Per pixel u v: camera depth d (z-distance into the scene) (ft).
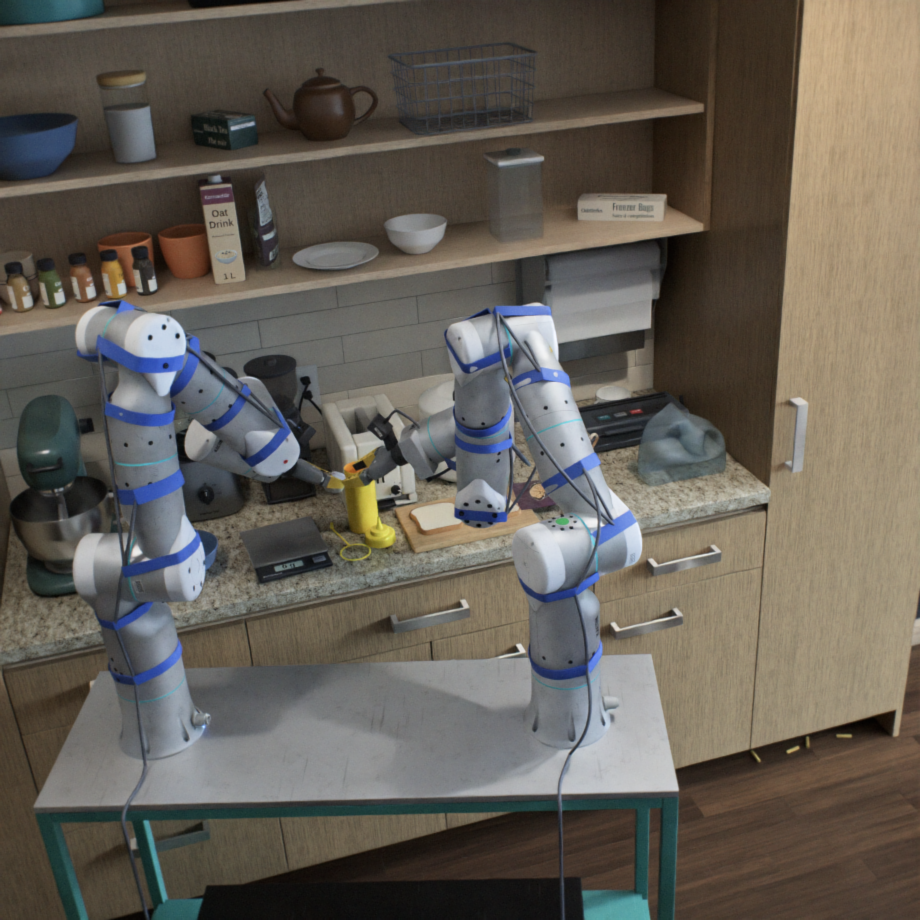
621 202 9.191
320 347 9.613
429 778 6.533
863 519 9.362
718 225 8.956
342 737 6.889
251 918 7.904
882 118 7.851
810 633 9.738
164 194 8.698
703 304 9.445
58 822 6.571
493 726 6.898
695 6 8.553
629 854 9.569
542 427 6.421
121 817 6.424
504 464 7.276
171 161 7.950
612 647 9.165
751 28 7.985
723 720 9.879
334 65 8.658
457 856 9.660
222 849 8.887
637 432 9.615
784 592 9.451
